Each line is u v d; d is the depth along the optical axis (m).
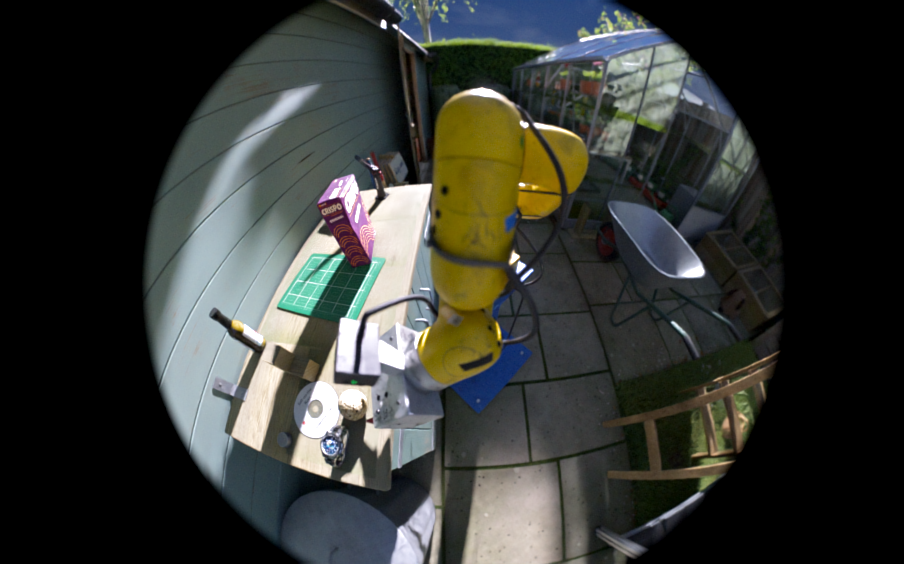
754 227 1.171
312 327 0.444
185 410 0.177
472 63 2.766
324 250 0.620
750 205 1.176
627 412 0.900
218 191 0.294
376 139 1.241
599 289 1.500
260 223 0.454
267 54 0.268
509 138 0.137
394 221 0.696
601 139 1.531
